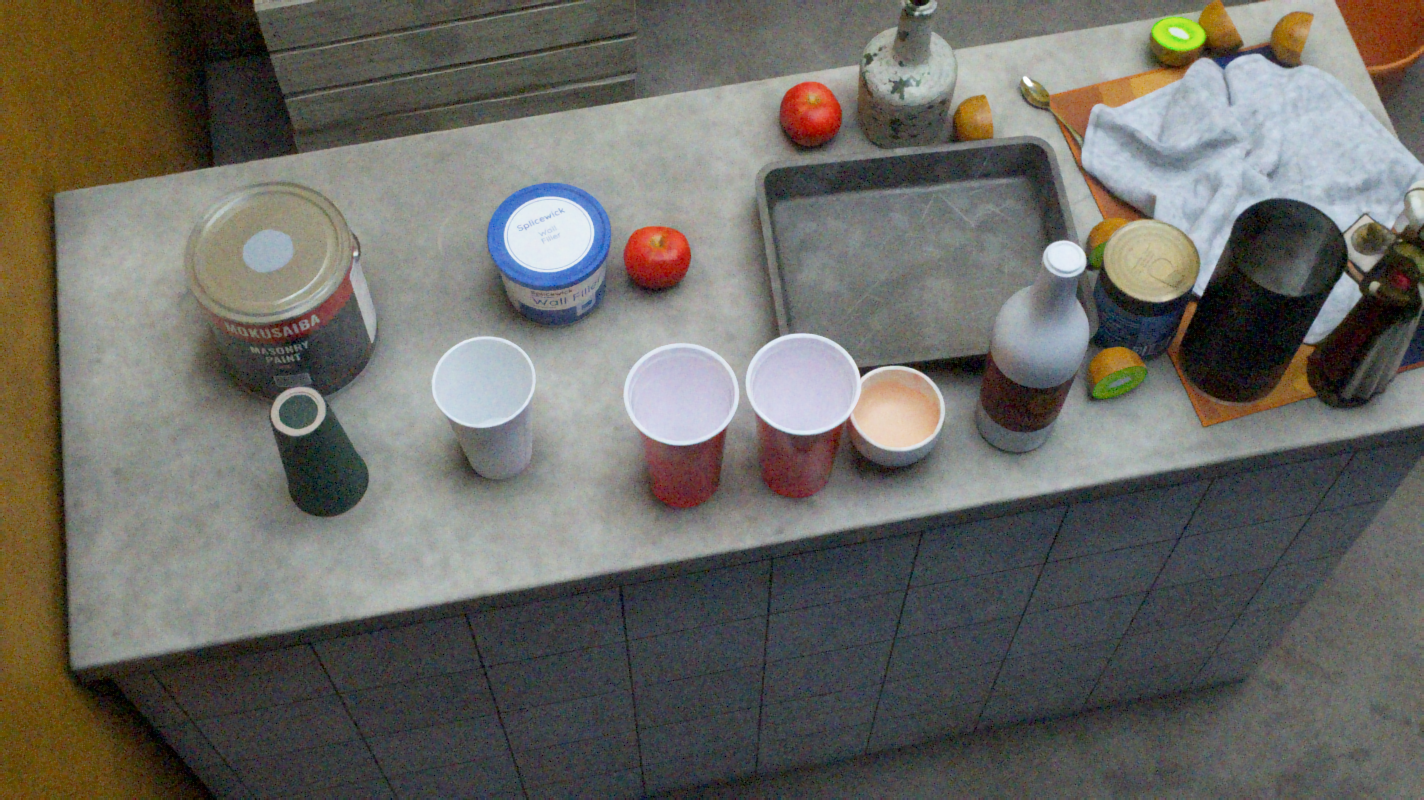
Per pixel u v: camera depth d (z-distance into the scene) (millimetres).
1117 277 1646
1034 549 1875
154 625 1606
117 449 1687
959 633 2063
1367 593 2545
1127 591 2050
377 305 1760
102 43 2213
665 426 1657
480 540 1645
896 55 1759
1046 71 1893
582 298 1712
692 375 1588
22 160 1749
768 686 2095
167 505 1660
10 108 1737
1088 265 1782
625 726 2122
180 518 1654
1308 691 2478
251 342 1604
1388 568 2562
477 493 1666
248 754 1954
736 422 1701
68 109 1976
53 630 1581
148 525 1651
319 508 1643
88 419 1701
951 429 1698
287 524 1652
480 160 1840
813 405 1646
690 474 1587
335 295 1596
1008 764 2430
